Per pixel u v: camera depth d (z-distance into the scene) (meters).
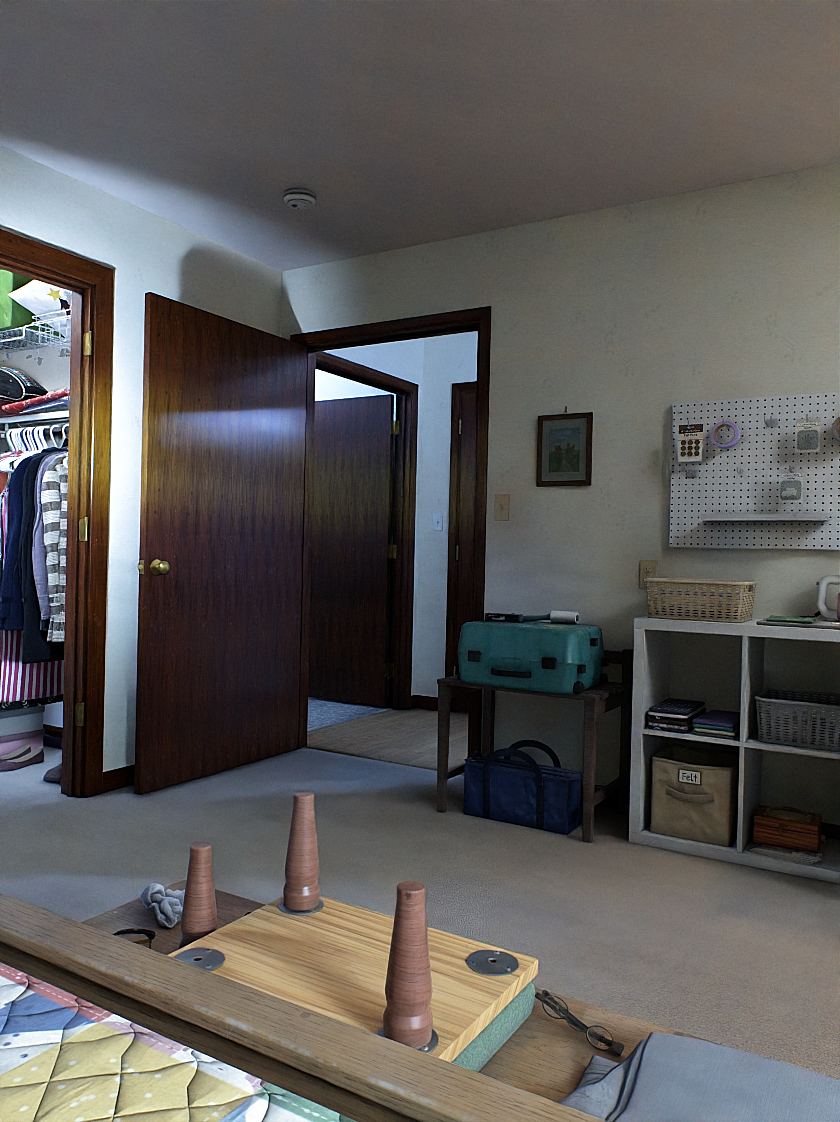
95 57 2.489
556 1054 0.943
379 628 5.526
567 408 3.557
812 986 2.032
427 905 2.447
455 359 5.453
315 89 2.634
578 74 2.518
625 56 2.422
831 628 2.720
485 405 3.739
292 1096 0.626
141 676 3.426
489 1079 0.623
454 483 5.439
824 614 2.929
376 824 3.165
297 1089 0.672
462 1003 0.917
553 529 3.586
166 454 3.502
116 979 0.764
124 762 3.587
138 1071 0.653
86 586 3.406
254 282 4.195
